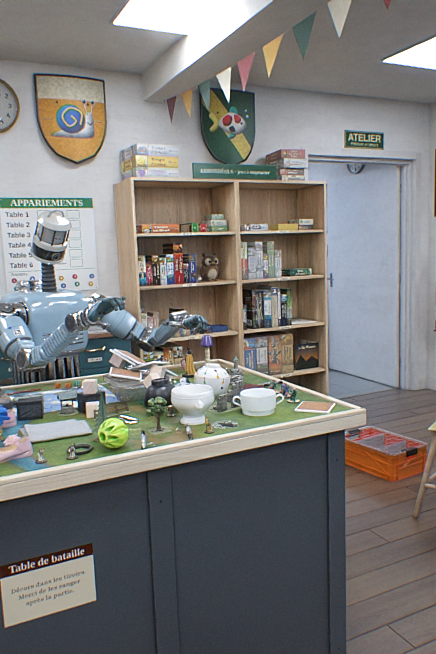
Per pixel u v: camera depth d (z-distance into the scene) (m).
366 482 3.348
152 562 1.440
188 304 4.257
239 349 4.061
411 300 5.306
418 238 5.204
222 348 4.308
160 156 3.714
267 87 4.382
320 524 1.673
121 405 1.731
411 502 3.068
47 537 1.322
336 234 6.134
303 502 1.637
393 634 2.037
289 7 2.515
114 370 1.818
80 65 3.726
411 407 4.838
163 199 4.085
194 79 3.517
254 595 1.596
